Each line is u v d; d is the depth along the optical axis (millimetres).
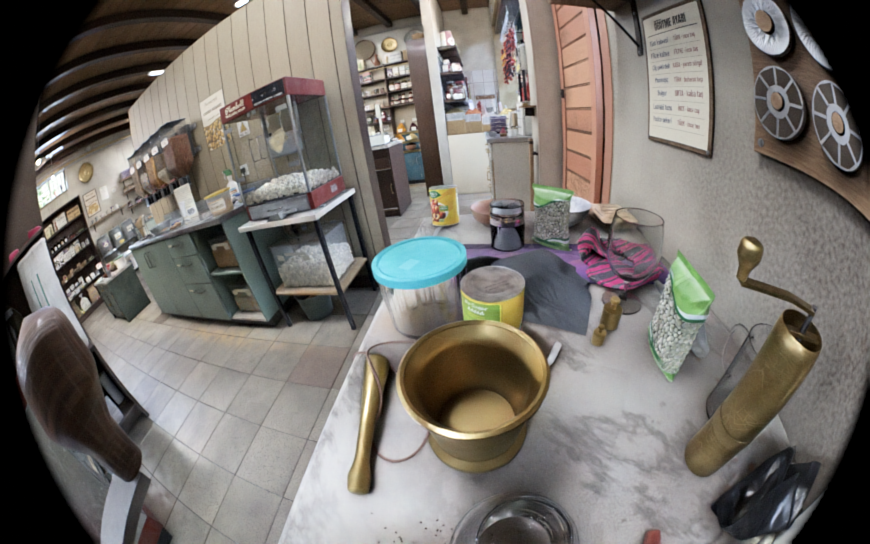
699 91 281
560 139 1768
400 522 191
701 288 223
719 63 207
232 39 1144
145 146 1402
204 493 713
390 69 4368
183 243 1420
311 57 1261
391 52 4299
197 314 1804
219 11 1658
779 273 189
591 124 1268
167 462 788
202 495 700
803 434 87
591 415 260
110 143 2662
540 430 258
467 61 4281
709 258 354
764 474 92
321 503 205
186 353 1564
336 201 1462
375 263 387
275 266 1792
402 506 205
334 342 1595
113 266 1929
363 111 1519
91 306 2454
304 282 1618
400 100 4683
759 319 228
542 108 1675
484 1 3377
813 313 68
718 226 322
